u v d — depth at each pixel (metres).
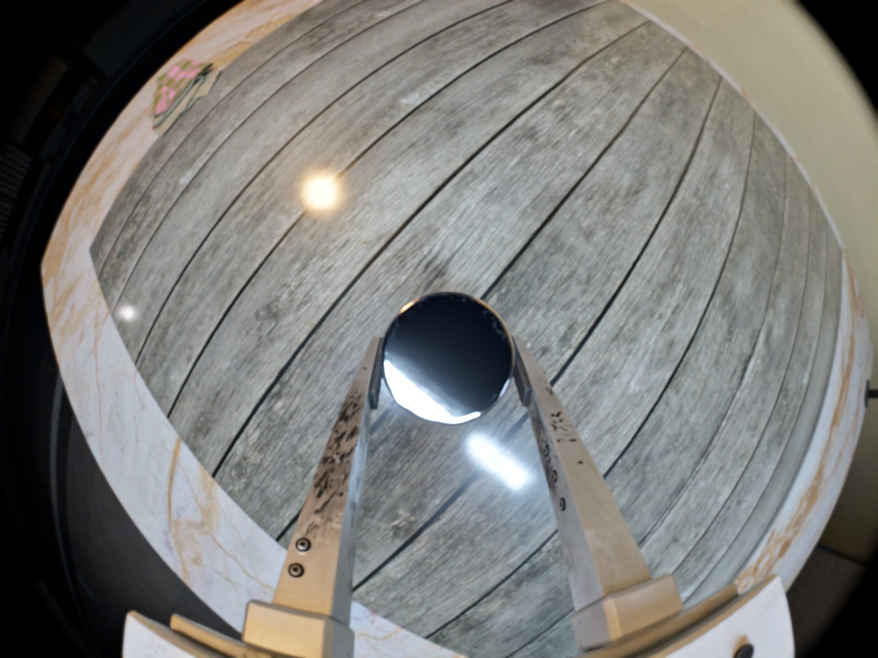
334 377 0.263
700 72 0.303
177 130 0.288
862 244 0.244
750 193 0.282
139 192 0.281
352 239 0.272
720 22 0.237
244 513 0.254
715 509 0.250
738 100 0.301
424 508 0.254
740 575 0.238
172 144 0.286
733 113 0.296
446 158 0.278
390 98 0.285
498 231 0.273
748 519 0.246
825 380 0.260
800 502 0.245
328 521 0.061
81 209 0.286
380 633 0.243
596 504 0.064
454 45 0.294
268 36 0.303
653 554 0.247
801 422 0.255
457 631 0.241
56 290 0.274
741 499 0.249
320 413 0.260
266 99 0.288
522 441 0.259
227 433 0.258
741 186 0.282
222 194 0.277
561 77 0.290
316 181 0.277
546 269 0.270
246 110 0.287
